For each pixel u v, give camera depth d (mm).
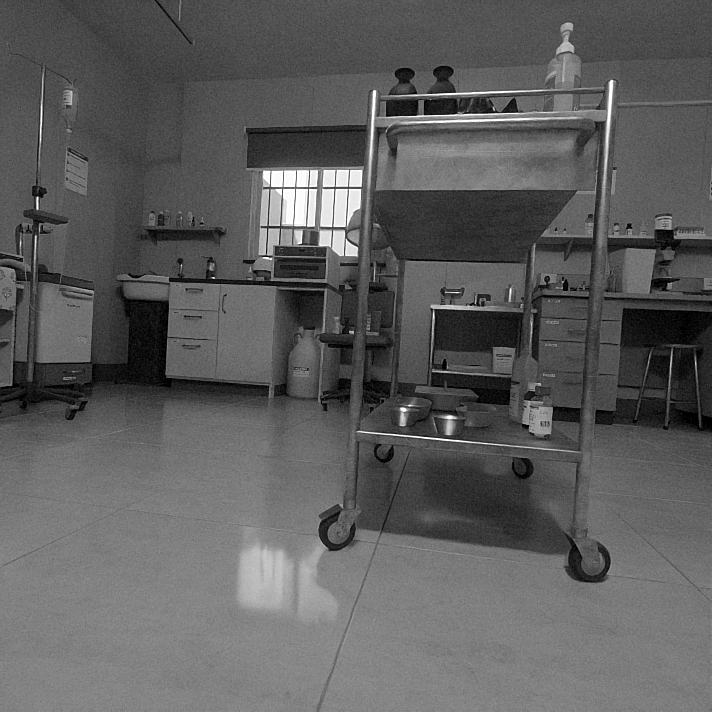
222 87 4091
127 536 928
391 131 846
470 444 881
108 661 571
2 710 488
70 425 1988
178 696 522
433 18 3179
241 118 4062
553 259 3609
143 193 4247
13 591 710
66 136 3368
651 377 3453
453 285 3749
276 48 3604
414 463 1681
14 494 1124
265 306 3407
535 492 1407
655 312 3443
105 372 3898
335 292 3601
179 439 1842
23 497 1107
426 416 1118
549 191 888
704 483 1643
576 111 841
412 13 3144
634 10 2998
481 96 878
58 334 2555
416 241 1354
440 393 1335
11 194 2979
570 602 777
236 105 4069
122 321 4075
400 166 919
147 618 662
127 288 3715
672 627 720
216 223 4116
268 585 773
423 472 1562
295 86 3971
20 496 1113
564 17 3096
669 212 3458
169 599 714
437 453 1873
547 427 958
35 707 494
